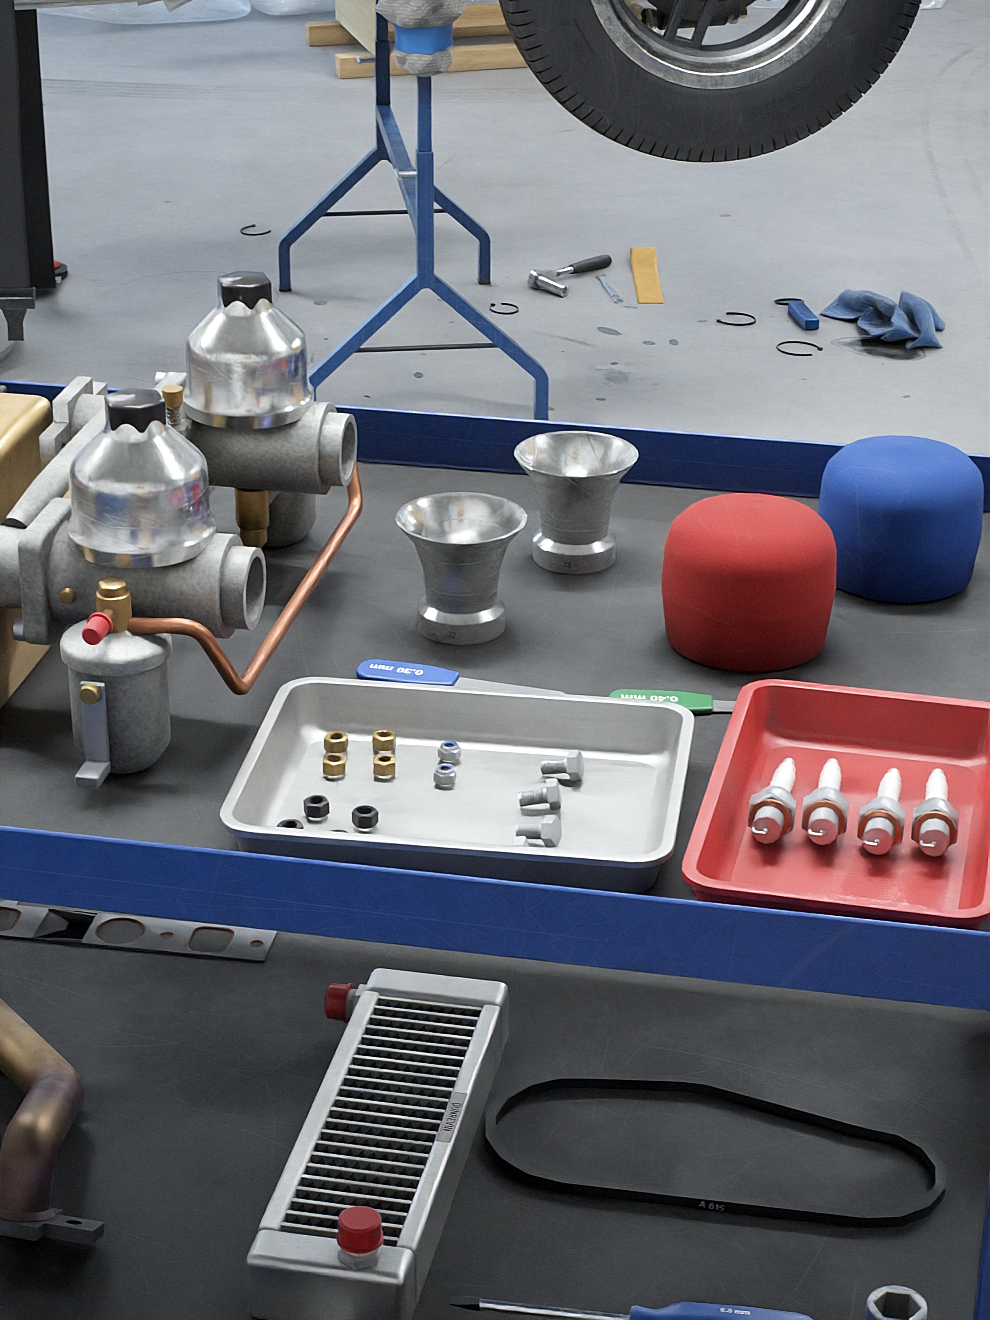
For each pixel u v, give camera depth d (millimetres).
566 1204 1529
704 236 4946
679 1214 1521
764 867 1206
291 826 1227
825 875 1200
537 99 5881
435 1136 1521
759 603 1367
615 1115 1608
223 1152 1572
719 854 1205
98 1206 1525
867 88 3535
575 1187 1536
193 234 4947
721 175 5326
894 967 1109
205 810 1256
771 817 1205
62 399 1468
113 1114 1606
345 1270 1409
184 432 1432
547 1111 1611
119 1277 1468
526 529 1563
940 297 4625
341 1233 1403
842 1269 1476
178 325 4473
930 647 1420
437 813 1250
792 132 3543
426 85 3782
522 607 1464
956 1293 1458
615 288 4662
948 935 1097
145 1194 1536
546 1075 1633
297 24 6559
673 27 3499
